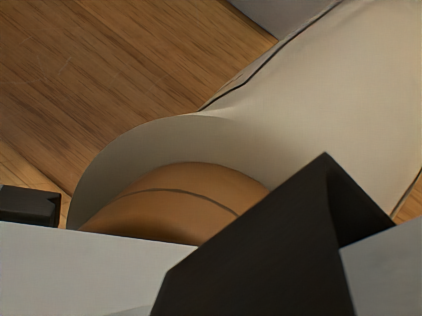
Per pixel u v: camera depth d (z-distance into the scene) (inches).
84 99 19.37
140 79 19.67
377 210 2.36
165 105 19.60
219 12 20.36
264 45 20.31
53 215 7.85
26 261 5.72
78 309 5.26
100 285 5.56
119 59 19.73
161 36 20.01
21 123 19.04
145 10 20.12
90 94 19.42
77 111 19.28
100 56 19.68
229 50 20.15
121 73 19.65
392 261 2.10
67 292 5.43
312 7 18.86
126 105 19.47
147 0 20.19
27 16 19.69
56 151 18.99
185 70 19.88
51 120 19.15
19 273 5.57
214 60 20.04
